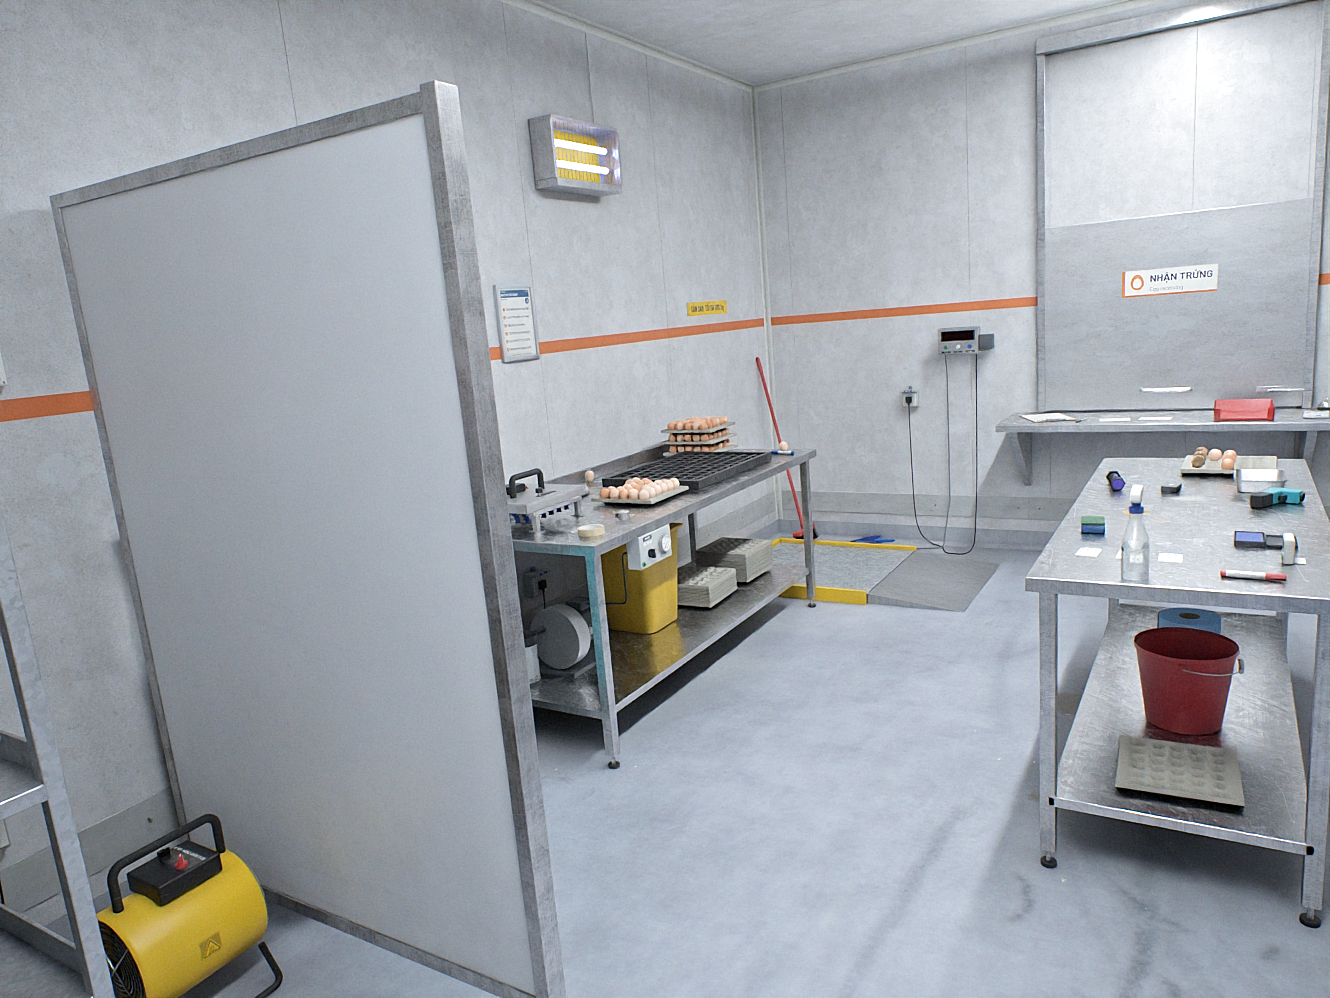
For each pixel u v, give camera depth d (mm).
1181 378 4978
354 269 1847
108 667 2592
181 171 2057
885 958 2249
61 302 2457
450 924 2141
